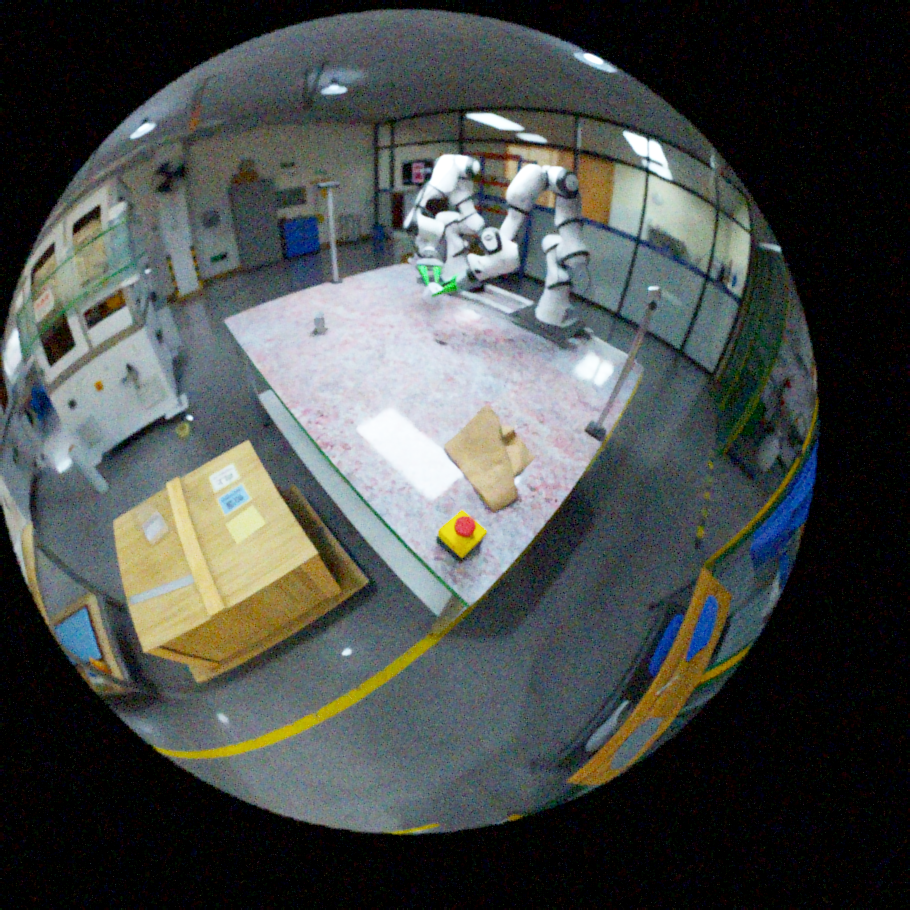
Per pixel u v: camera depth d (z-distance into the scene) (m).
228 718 0.656
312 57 1.048
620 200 4.334
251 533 0.789
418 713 0.799
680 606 0.821
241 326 1.308
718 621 0.511
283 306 1.454
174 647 0.544
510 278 4.298
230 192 3.826
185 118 1.422
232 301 3.715
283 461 1.710
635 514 1.410
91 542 1.103
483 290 1.588
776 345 0.817
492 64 1.258
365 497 0.664
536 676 0.877
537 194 0.807
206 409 2.040
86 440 1.329
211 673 0.711
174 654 0.540
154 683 0.642
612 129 2.067
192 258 3.795
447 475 0.709
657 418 2.013
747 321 1.698
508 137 4.995
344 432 0.806
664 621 0.798
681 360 2.834
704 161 0.946
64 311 0.845
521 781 0.453
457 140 3.724
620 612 1.021
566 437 0.797
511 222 0.958
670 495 1.472
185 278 3.911
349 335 1.193
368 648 1.009
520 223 0.944
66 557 0.927
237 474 0.940
